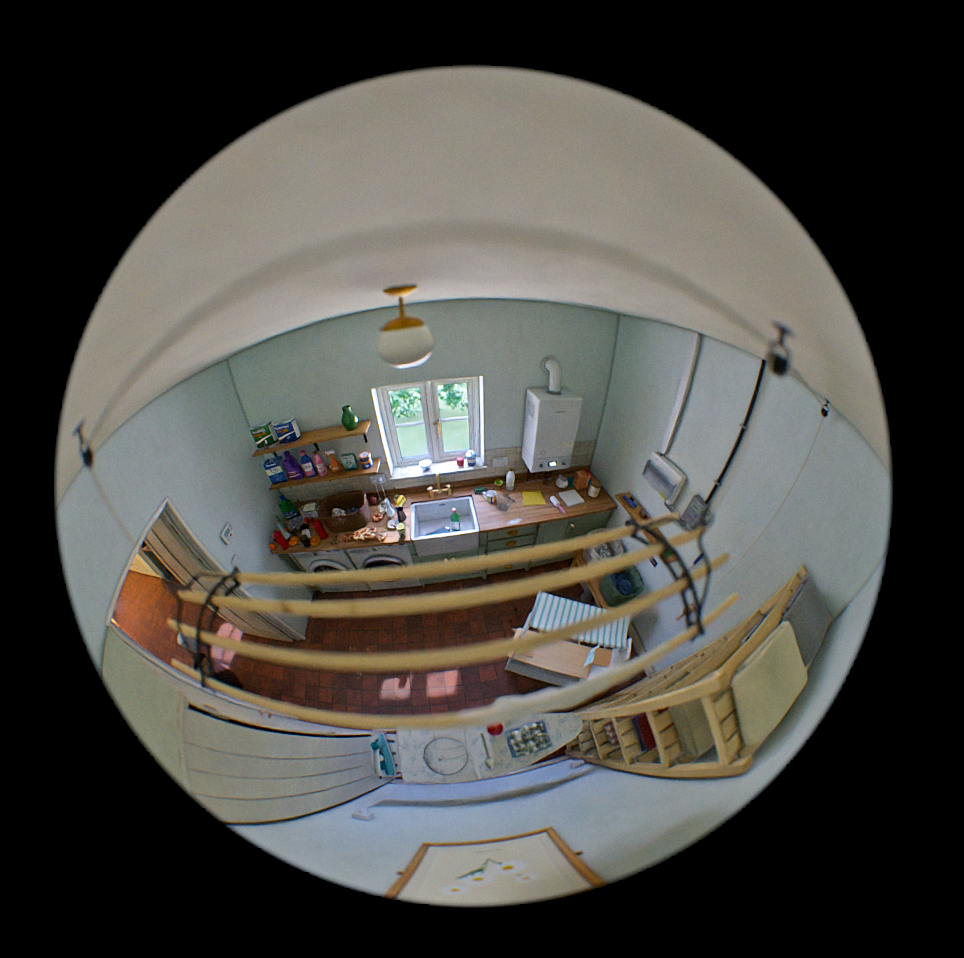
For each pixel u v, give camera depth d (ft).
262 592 5.319
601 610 4.041
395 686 5.851
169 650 3.920
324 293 1.288
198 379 3.282
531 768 3.580
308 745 1.867
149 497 2.008
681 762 0.976
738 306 0.543
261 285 0.572
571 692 1.005
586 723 3.729
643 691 3.333
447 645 6.990
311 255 0.262
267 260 0.380
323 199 0.207
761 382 2.147
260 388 5.102
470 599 1.370
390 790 2.635
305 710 0.861
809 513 1.430
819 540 1.152
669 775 0.914
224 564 4.073
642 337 4.922
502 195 0.311
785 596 1.364
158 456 2.280
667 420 4.858
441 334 5.435
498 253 0.881
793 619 0.960
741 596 2.818
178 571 3.663
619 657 3.510
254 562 5.299
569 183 0.218
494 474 8.358
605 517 7.811
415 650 6.829
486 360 6.028
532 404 6.406
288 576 1.593
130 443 1.453
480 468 8.007
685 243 0.292
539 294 3.170
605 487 8.017
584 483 7.976
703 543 4.051
